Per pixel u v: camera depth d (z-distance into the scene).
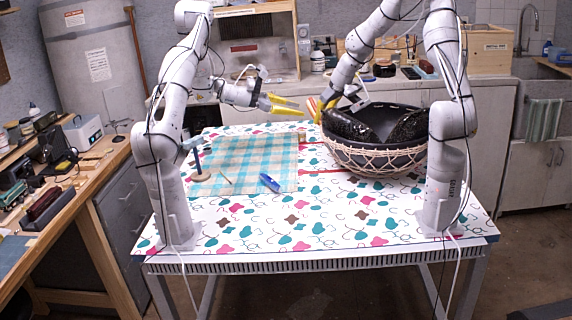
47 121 1.534
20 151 1.330
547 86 1.721
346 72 1.240
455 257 0.898
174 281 1.910
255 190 1.213
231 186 1.249
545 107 1.711
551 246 1.826
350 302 1.695
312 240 0.966
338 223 1.022
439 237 0.922
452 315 1.543
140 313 1.665
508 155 1.902
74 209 1.209
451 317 1.534
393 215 1.029
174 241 0.959
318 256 0.912
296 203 1.130
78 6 1.660
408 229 0.966
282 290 1.806
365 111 1.438
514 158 1.890
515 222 2.066
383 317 1.592
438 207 0.892
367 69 1.893
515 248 1.867
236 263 0.921
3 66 1.594
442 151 0.825
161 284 1.033
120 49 1.872
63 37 1.706
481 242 0.886
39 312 1.674
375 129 1.436
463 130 0.799
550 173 1.923
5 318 1.005
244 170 1.345
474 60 1.708
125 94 1.955
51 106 2.027
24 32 1.768
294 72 2.007
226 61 2.110
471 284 0.995
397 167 1.137
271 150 1.478
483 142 1.857
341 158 1.199
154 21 2.234
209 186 1.260
